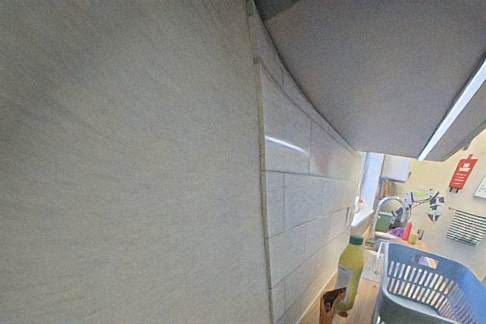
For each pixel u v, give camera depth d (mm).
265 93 154
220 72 123
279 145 207
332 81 180
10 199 73
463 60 160
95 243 95
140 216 113
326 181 395
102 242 98
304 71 171
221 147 147
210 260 199
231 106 137
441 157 401
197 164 135
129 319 132
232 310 269
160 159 109
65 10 78
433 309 659
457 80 176
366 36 140
